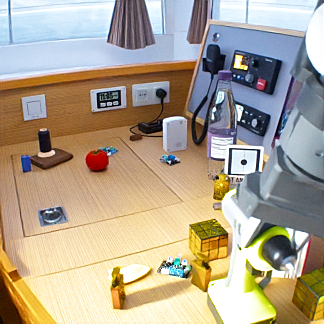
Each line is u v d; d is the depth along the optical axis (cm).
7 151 117.3
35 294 58.4
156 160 112.6
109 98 133.8
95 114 134.6
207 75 129.4
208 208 87.4
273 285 62.6
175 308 57.6
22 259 67.0
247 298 51.2
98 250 71.4
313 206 36.6
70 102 128.6
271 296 60.0
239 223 46.2
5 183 96.1
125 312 56.3
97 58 149.9
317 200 36.1
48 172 103.4
